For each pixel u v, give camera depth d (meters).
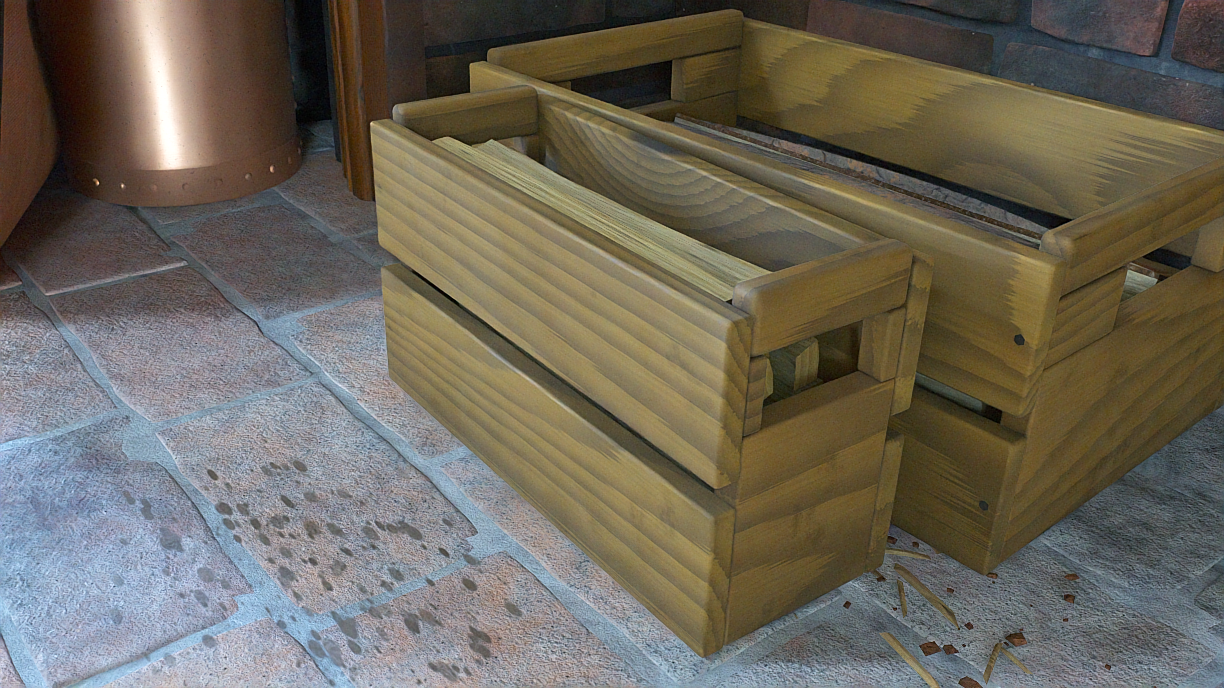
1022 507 0.549
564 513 0.563
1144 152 0.680
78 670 0.483
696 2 1.020
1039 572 0.556
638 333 0.469
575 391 0.581
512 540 0.570
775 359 0.514
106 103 0.915
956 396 0.556
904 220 0.524
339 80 0.955
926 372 0.539
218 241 0.895
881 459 0.517
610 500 0.523
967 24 0.817
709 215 0.574
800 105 0.868
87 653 0.492
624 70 1.038
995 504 0.531
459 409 0.633
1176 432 0.661
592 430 0.520
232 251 0.879
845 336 0.518
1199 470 0.640
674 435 0.467
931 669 0.495
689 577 0.486
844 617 0.525
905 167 0.813
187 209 0.955
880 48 0.876
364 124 0.947
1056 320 0.496
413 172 0.603
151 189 0.942
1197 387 0.656
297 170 1.034
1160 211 0.526
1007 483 0.525
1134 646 0.512
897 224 0.527
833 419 0.482
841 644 0.508
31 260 0.853
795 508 0.492
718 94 0.897
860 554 0.539
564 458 0.549
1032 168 0.738
